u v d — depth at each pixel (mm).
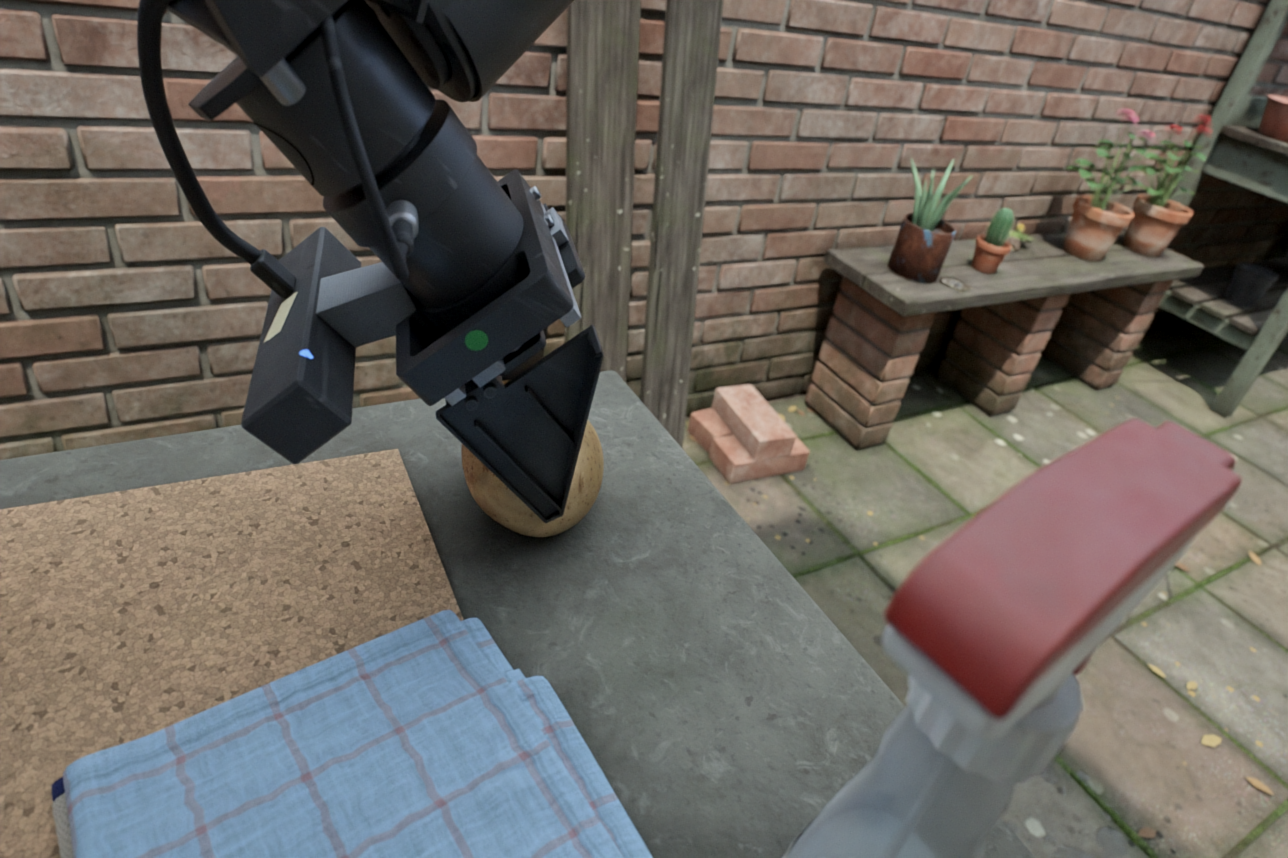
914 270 1939
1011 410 2500
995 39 1959
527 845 263
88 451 400
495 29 279
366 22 262
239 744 280
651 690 342
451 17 267
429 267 301
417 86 279
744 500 1887
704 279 1899
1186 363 3071
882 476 2072
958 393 2526
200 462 408
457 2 267
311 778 268
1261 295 2759
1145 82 2366
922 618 134
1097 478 155
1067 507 145
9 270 1187
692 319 1674
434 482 427
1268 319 2570
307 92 254
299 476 407
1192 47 2405
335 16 253
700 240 1610
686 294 1641
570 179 1456
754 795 310
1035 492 148
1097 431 2486
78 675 298
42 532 349
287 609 339
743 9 1567
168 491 382
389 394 1628
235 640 322
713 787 310
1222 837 1357
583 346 319
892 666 1541
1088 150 2407
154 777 265
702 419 2032
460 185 292
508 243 312
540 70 1424
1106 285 2270
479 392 320
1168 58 2373
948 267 2086
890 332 1976
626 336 1636
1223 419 2718
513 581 379
